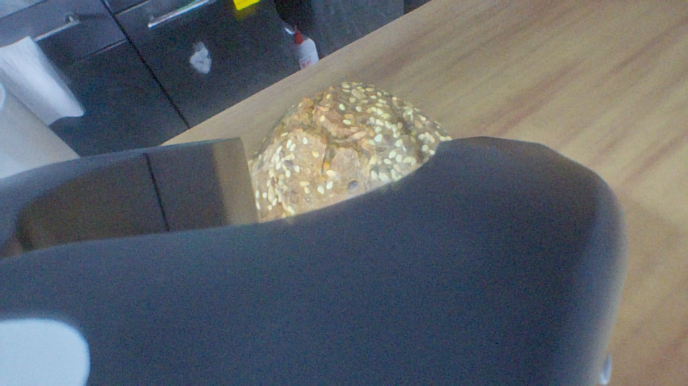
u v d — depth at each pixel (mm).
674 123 189
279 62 1410
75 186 57
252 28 1272
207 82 1294
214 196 91
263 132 240
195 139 247
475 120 214
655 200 165
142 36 1096
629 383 125
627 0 263
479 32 269
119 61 1099
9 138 123
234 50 1281
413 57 264
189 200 84
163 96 1234
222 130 248
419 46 271
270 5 1260
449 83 239
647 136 187
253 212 120
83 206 58
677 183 168
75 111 1049
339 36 1494
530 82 227
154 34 1111
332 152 166
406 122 170
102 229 62
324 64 277
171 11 1101
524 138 200
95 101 1126
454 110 223
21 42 906
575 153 188
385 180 156
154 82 1191
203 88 1299
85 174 59
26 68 937
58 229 53
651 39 233
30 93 979
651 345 131
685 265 146
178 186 80
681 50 222
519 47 250
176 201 80
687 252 149
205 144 87
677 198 164
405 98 237
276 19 1302
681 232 154
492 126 209
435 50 264
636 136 188
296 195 163
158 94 1220
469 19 282
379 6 1519
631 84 211
